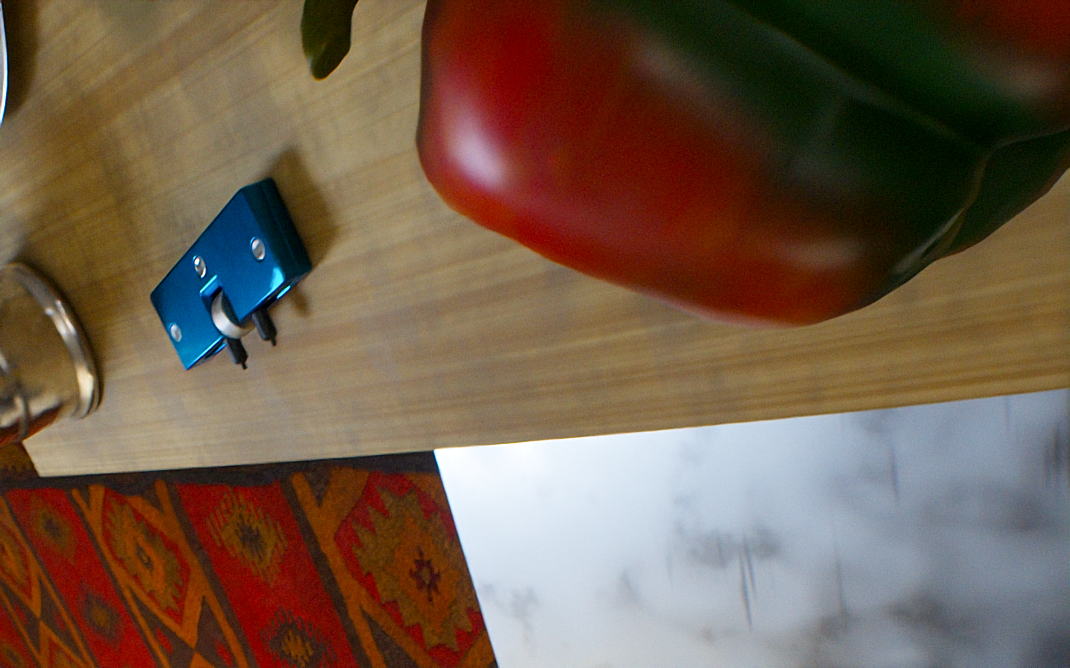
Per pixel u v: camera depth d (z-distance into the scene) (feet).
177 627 8.639
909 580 1.295
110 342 1.284
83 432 1.476
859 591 1.346
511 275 0.800
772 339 0.688
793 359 0.686
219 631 8.095
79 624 10.337
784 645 1.469
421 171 0.810
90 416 1.433
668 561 1.527
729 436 1.349
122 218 1.124
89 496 8.444
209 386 1.179
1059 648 1.227
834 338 0.662
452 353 0.885
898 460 1.224
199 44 0.909
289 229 0.929
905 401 0.655
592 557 1.627
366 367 0.971
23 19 1.066
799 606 1.417
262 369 1.089
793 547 1.374
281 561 6.815
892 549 1.287
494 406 0.884
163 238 1.090
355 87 0.814
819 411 0.693
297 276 0.932
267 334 0.997
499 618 1.872
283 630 7.345
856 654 1.400
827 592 1.377
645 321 0.742
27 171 1.209
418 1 0.741
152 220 1.087
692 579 1.515
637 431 0.796
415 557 5.755
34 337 1.282
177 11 0.908
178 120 0.978
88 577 9.464
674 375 0.749
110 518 8.393
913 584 1.294
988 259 0.590
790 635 1.453
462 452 1.704
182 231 1.061
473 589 5.545
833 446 1.265
